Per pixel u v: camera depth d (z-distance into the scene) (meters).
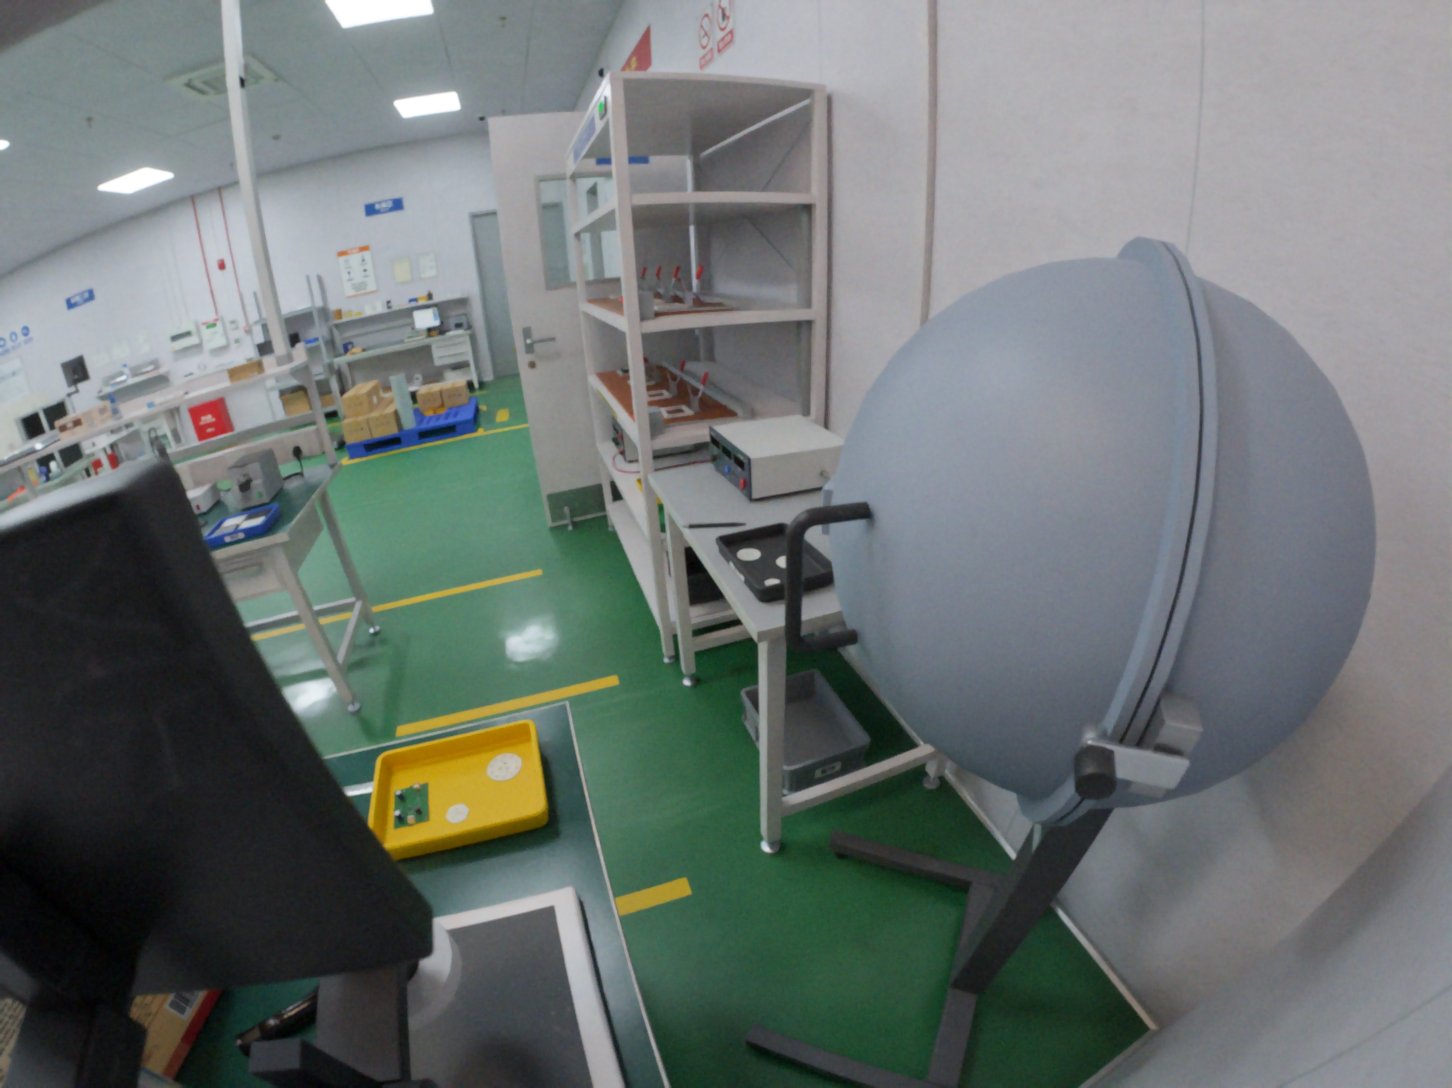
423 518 3.260
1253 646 0.273
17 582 0.063
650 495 1.712
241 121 1.180
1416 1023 0.115
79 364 3.413
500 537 2.978
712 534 1.259
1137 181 0.663
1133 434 0.287
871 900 1.259
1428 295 0.351
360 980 0.276
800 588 0.445
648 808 1.519
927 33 0.888
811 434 1.475
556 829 0.630
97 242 4.047
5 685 0.068
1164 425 0.279
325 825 0.119
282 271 5.362
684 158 2.369
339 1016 0.254
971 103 0.894
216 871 0.110
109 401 1.371
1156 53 0.535
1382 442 0.455
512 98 4.474
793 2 1.272
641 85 1.175
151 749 0.089
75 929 0.096
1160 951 0.888
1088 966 1.041
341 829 0.126
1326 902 0.540
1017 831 1.310
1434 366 0.370
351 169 5.118
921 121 1.011
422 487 3.725
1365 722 0.520
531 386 2.640
